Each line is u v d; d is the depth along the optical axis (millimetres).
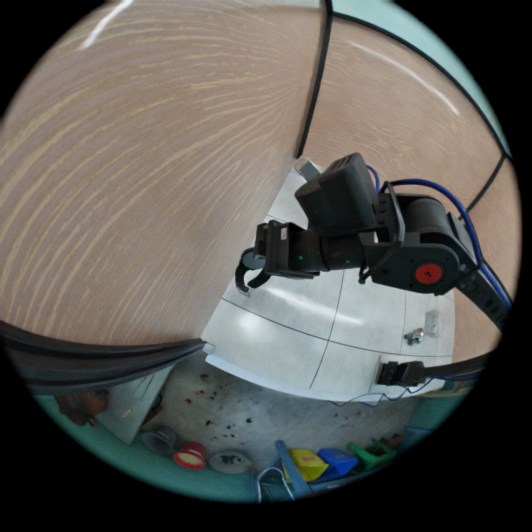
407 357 316
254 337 425
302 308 482
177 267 176
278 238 199
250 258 281
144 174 89
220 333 426
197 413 615
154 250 128
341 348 395
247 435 516
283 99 271
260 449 413
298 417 614
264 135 268
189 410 622
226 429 546
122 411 251
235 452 372
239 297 497
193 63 67
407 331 388
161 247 136
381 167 774
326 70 502
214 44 66
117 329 98
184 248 177
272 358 387
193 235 186
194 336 354
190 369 836
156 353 142
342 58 399
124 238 91
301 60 245
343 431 435
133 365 87
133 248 103
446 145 355
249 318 459
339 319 456
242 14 51
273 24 87
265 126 252
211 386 774
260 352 398
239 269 302
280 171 597
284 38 128
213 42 63
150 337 156
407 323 410
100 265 75
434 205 74
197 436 466
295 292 515
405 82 296
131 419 237
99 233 70
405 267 81
